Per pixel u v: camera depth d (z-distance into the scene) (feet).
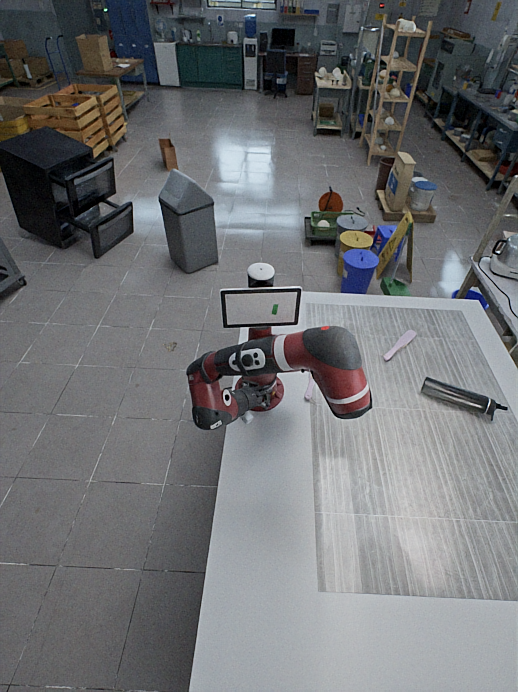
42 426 7.503
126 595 5.539
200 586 5.652
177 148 19.327
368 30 21.139
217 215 14.208
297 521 3.818
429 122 24.529
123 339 9.326
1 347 8.992
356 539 3.708
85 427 7.521
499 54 19.405
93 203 11.384
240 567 3.505
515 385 5.213
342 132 21.314
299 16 27.031
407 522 3.841
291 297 3.729
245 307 3.767
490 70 20.875
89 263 11.638
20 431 7.407
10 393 8.047
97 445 7.249
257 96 27.993
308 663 3.034
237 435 4.500
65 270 11.330
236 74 28.311
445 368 5.385
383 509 3.926
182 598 5.536
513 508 3.981
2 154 10.248
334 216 13.298
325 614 3.270
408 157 13.252
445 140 21.881
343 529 3.770
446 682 2.981
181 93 27.837
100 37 20.908
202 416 3.205
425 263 12.311
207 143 20.043
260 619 3.229
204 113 24.191
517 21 18.032
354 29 27.075
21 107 15.961
